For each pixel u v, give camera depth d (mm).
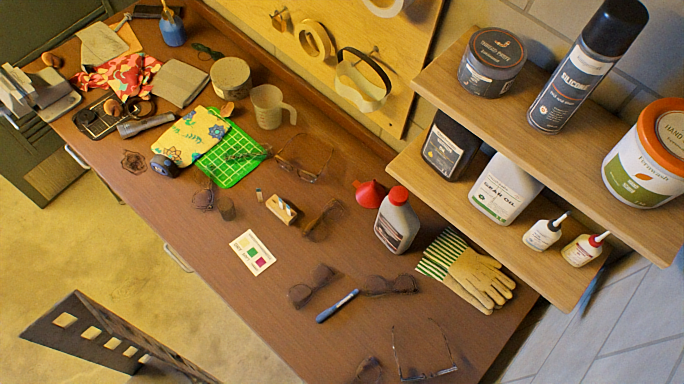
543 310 1326
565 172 764
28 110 1397
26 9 1645
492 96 816
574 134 801
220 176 1386
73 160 2226
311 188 1393
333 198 1359
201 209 1337
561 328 1058
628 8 602
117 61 1538
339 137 1484
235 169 1400
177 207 1334
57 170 2179
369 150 1470
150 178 1370
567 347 933
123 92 1489
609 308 888
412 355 1195
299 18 1265
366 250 1316
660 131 658
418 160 1110
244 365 1997
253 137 1460
